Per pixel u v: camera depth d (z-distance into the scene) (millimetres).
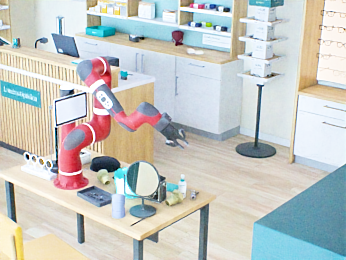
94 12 7424
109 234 4588
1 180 5473
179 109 6710
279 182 5555
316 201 723
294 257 647
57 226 4689
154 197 3402
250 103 6610
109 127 3615
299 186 5481
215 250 4399
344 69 5740
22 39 8534
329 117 5604
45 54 5468
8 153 6090
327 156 5718
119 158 5326
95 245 4432
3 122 6012
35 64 5453
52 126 5513
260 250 674
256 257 681
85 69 3324
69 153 3499
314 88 5824
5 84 5808
